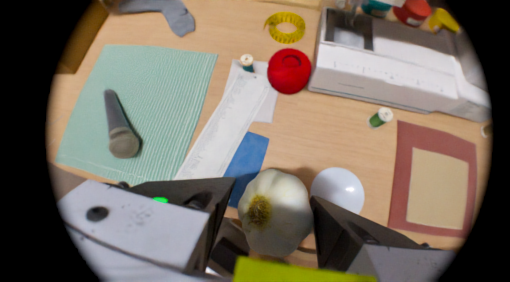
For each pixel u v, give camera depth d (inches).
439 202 12.66
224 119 14.34
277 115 14.54
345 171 12.84
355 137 14.11
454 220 12.22
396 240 2.76
